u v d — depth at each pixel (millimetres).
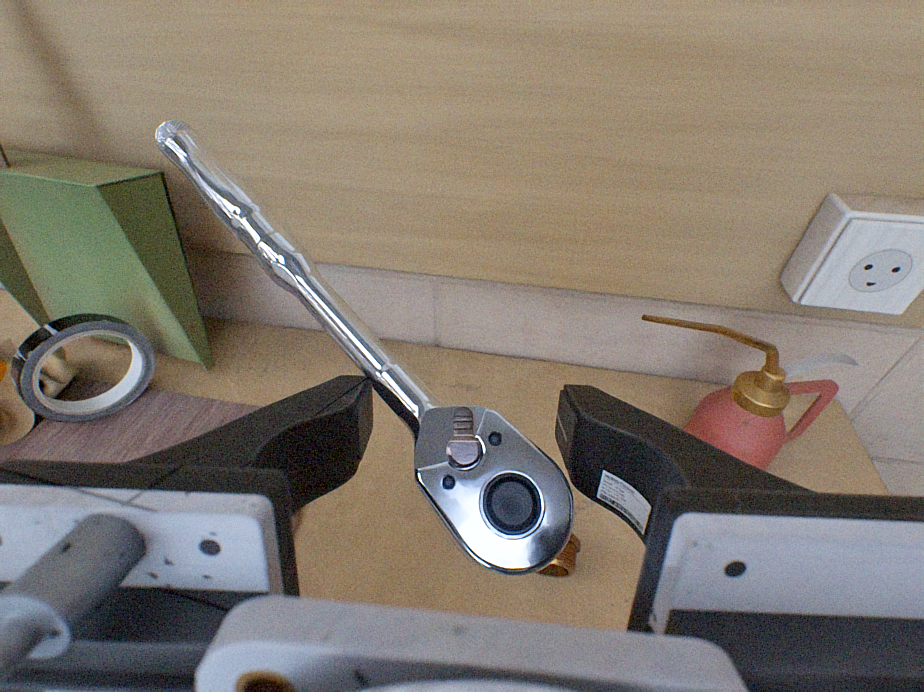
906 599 62
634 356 541
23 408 488
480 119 376
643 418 112
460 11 329
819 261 363
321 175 437
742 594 62
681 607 63
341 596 368
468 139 389
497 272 473
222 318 635
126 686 56
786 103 329
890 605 62
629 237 420
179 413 501
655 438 102
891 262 346
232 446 91
